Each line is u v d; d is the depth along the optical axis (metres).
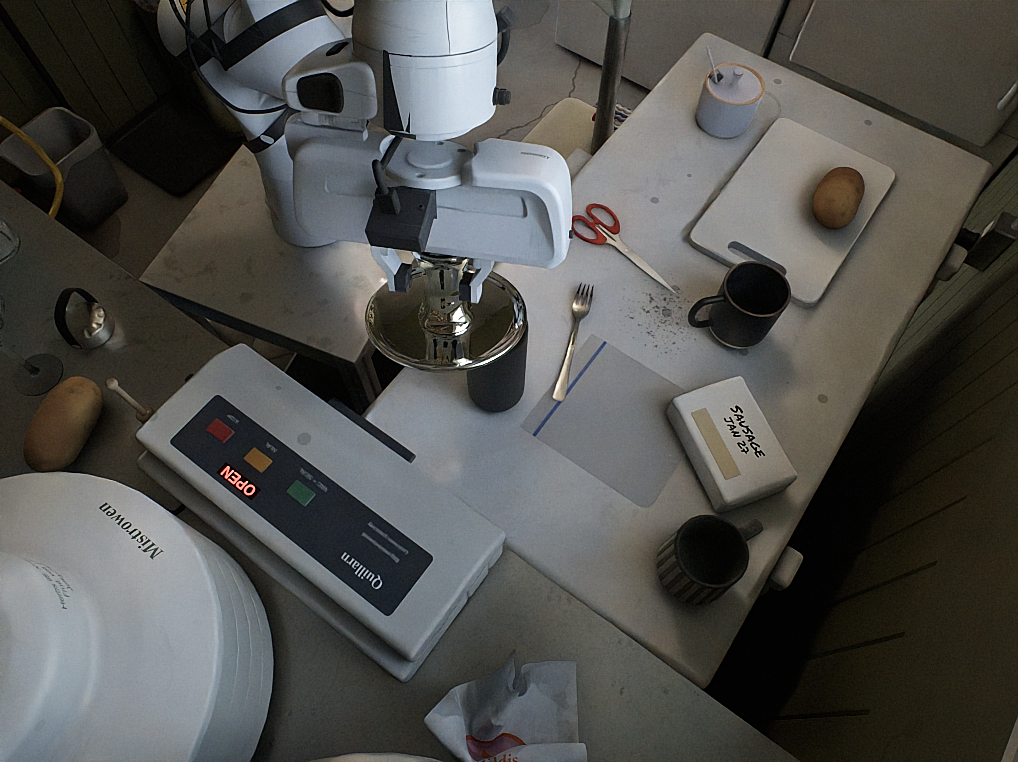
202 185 2.170
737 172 1.078
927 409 1.146
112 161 2.208
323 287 1.149
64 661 0.499
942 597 0.696
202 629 0.564
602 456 0.891
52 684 0.488
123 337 0.903
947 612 0.668
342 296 1.142
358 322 1.120
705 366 0.949
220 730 0.576
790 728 0.858
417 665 0.707
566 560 0.834
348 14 0.602
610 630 0.752
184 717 0.535
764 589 0.908
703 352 0.959
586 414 0.916
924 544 0.819
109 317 0.900
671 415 0.896
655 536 0.848
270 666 0.693
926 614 0.706
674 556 0.754
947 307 1.464
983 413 0.900
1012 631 0.552
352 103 0.437
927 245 1.041
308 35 0.851
